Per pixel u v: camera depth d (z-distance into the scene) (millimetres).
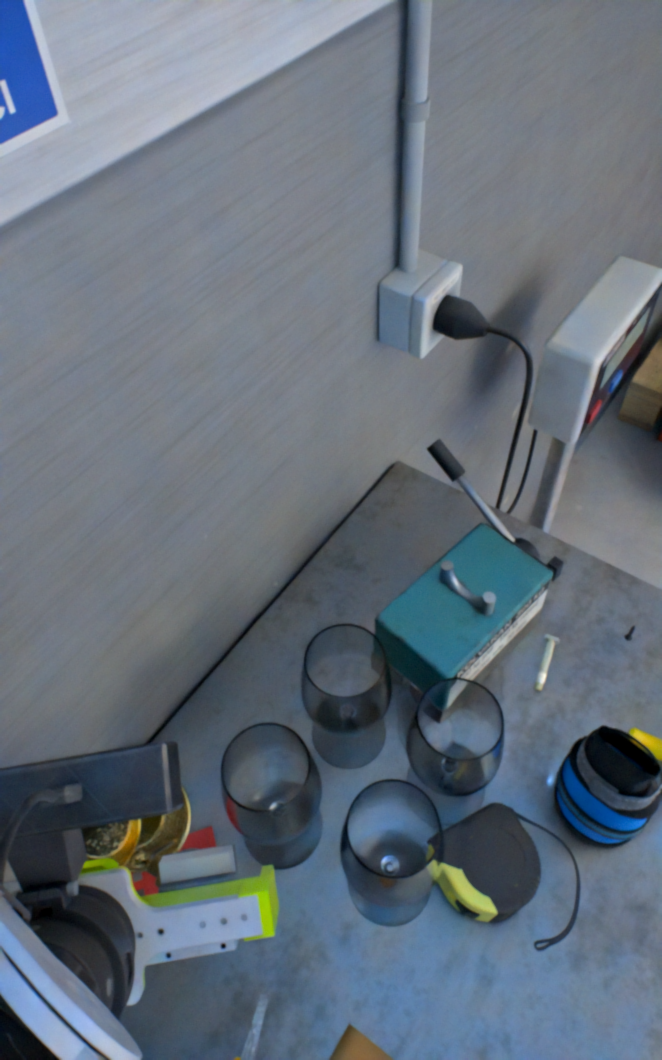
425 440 1042
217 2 429
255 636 817
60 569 532
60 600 547
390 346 818
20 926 251
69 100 380
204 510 654
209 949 370
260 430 672
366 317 743
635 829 600
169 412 555
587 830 647
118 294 464
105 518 548
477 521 906
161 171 449
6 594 498
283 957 628
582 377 955
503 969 618
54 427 469
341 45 534
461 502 925
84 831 459
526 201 962
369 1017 601
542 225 1052
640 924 636
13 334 414
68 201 406
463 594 726
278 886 662
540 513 1325
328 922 643
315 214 597
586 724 745
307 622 826
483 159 805
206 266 519
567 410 1005
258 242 554
